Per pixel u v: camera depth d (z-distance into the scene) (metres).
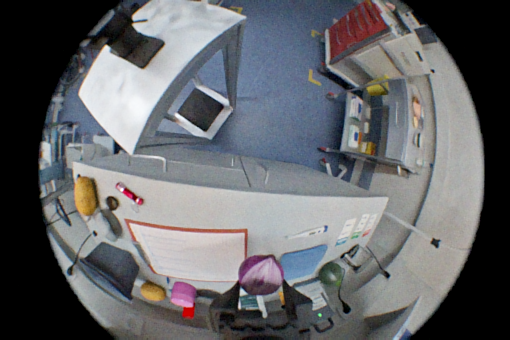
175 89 0.172
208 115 0.738
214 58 0.814
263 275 0.146
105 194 0.154
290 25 0.810
